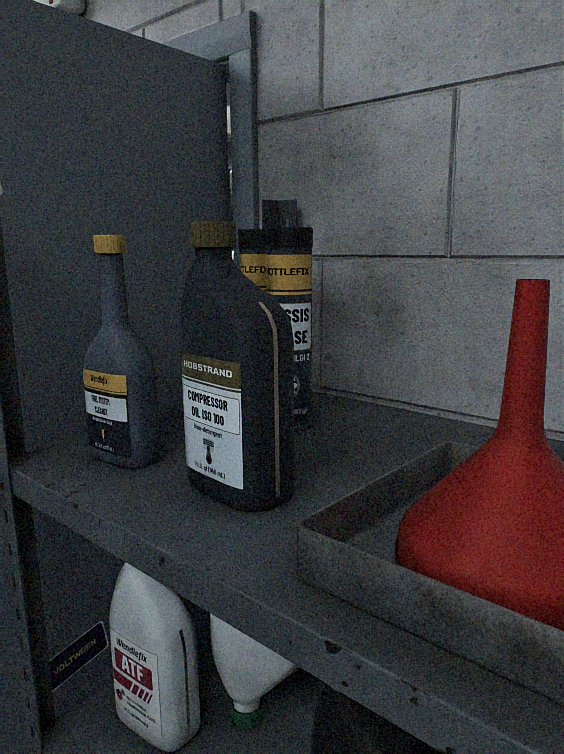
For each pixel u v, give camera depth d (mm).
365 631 334
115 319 568
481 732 270
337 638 328
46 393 745
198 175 900
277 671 651
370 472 567
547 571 331
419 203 743
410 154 740
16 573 617
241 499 480
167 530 455
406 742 457
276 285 661
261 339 453
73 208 741
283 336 468
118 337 565
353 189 804
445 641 313
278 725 694
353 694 321
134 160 804
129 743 671
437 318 754
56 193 721
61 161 720
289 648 350
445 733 284
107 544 479
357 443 650
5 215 675
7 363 605
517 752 260
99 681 876
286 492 497
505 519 349
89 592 840
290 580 385
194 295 486
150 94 811
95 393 582
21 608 625
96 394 581
